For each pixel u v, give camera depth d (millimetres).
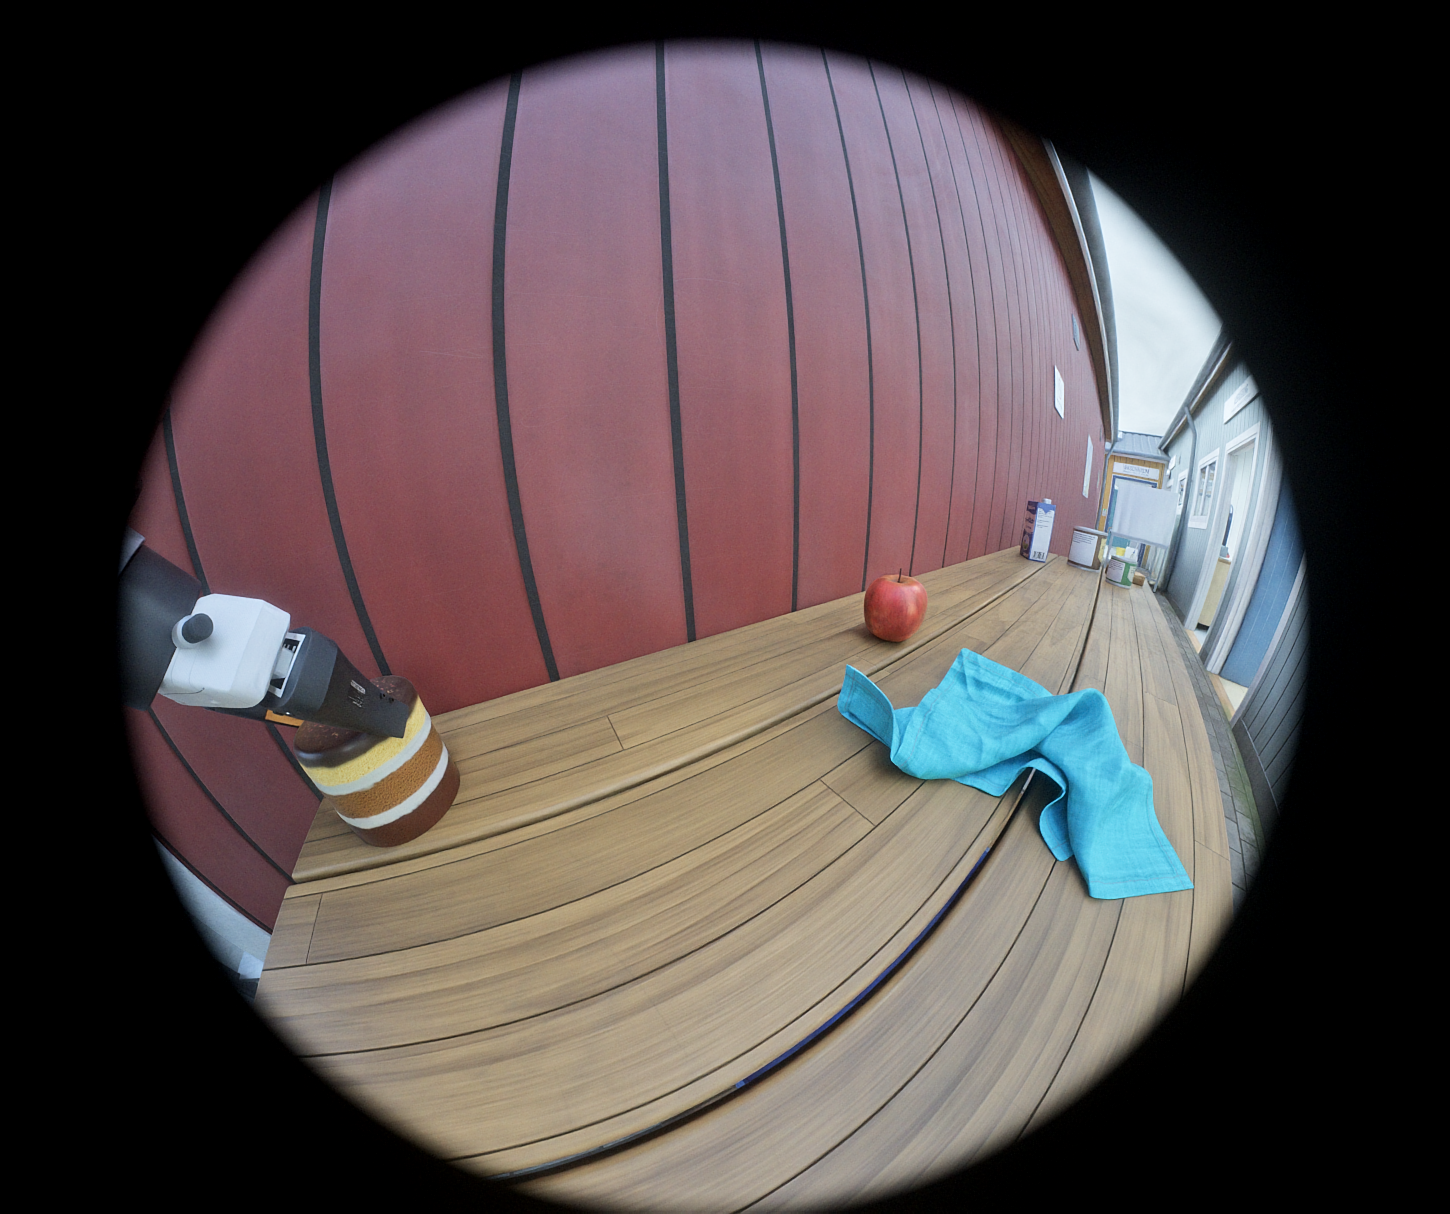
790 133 174
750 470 341
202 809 113
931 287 376
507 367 199
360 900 96
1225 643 1042
